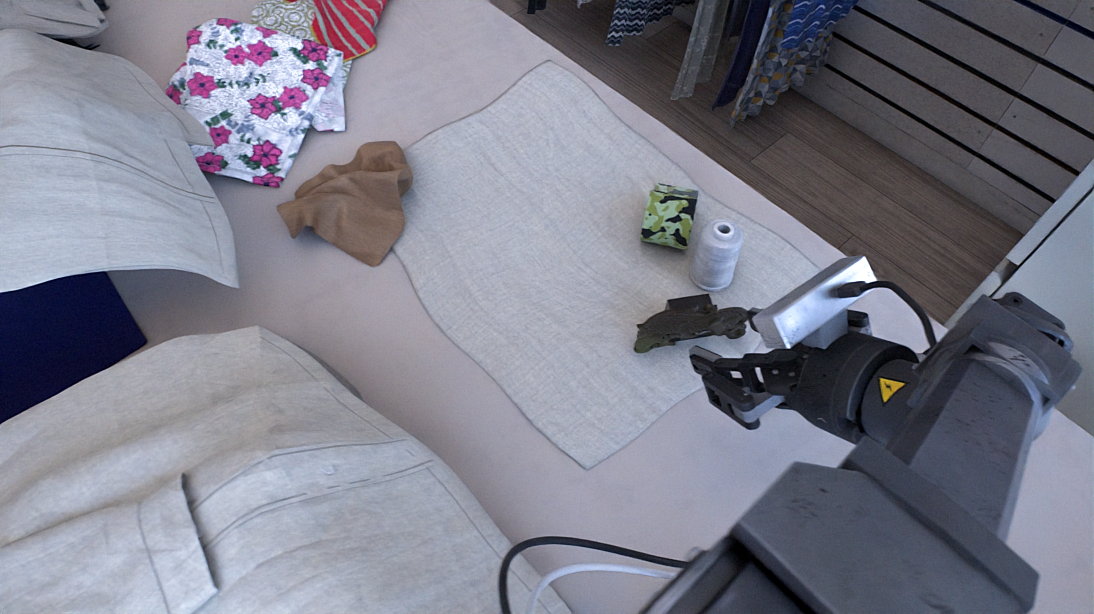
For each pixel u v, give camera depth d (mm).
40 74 592
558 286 702
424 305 692
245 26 831
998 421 256
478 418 626
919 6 1624
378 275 716
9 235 538
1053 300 774
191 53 814
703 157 798
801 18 1410
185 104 802
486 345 665
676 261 715
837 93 1961
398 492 485
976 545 178
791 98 2059
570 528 570
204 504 413
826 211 1815
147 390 524
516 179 784
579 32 2255
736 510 574
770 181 1877
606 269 712
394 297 700
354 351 667
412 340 672
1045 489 576
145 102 701
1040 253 753
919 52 1694
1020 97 1568
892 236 1765
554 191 773
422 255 727
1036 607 526
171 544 402
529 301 693
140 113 640
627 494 584
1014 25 1481
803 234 733
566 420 621
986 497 206
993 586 171
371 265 721
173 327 686
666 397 631
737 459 599
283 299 702
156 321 691
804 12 1400
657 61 2165
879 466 191
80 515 432
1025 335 322
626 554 404
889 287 406
